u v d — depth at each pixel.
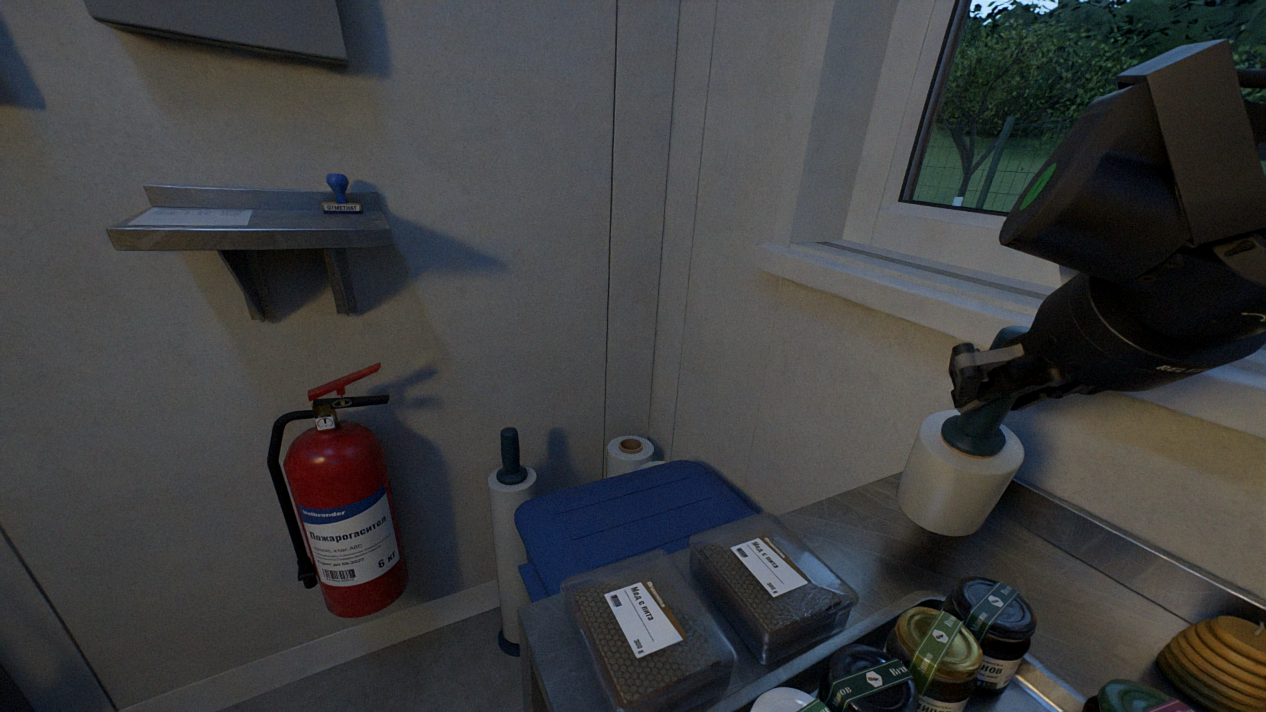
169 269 0.790
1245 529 0.444
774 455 0.956
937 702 0.331
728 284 0.992
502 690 1.192
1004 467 0.422
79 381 0.801
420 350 1.019
